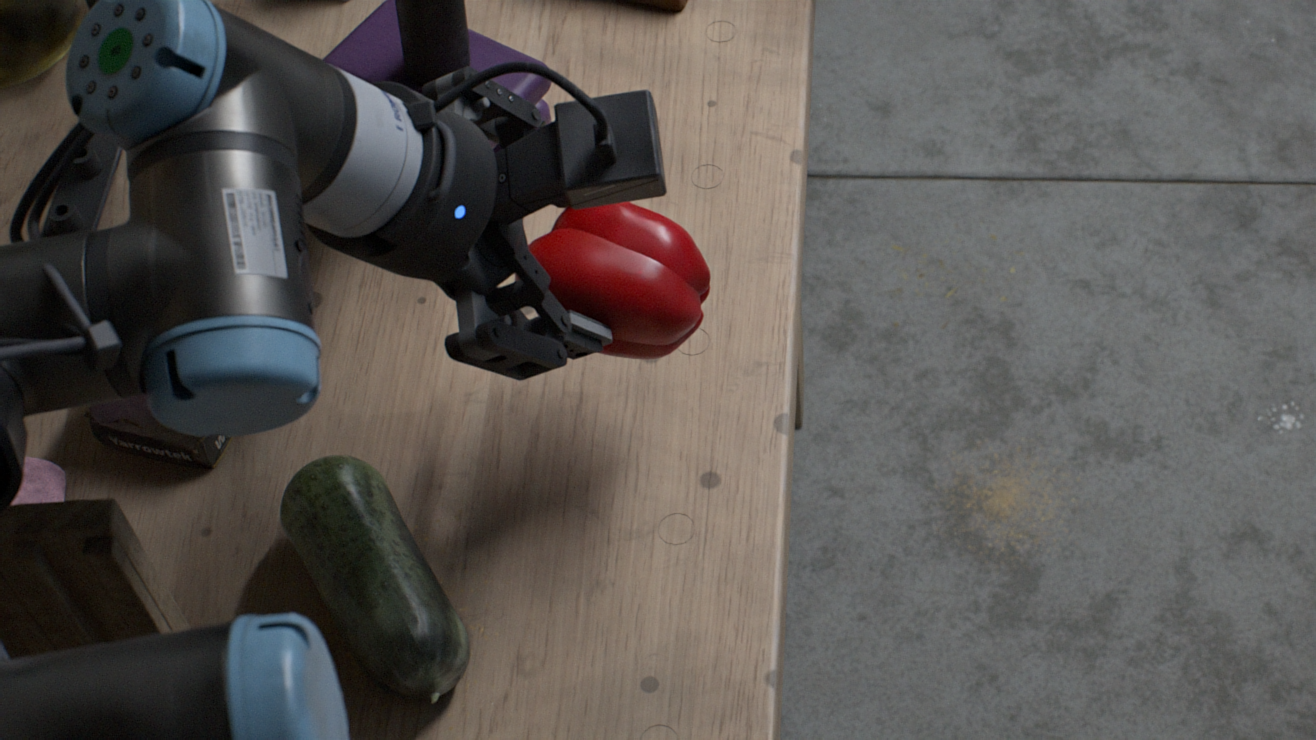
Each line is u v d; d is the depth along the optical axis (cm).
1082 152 239.0
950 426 214.8
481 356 86.8
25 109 118.0
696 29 123.1
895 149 238.6
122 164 115.5
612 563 100.3
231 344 67.8
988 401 216.9
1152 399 217.5
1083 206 233.9
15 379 67.7
